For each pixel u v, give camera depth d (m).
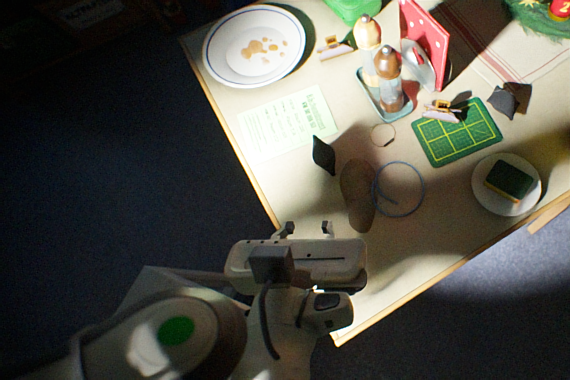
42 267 1.383
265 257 0.341
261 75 0.757
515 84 0.737
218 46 0.778
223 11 1.799
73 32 1.555
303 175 0.684
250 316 0.366
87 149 1.553
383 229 0.644
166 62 1.700
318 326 0.387
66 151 1.553
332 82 0.754
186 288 0.271
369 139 0.706
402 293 0.606
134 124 1.589
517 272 1.329
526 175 0.625
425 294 1.312
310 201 0.666
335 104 0.735
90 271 1.373
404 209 0.656
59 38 1.550
